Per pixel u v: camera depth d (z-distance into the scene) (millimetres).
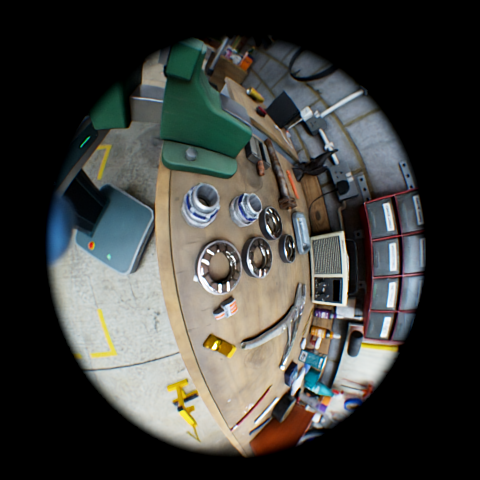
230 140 140
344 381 211
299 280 310
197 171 148
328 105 237
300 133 412
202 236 150
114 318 487
